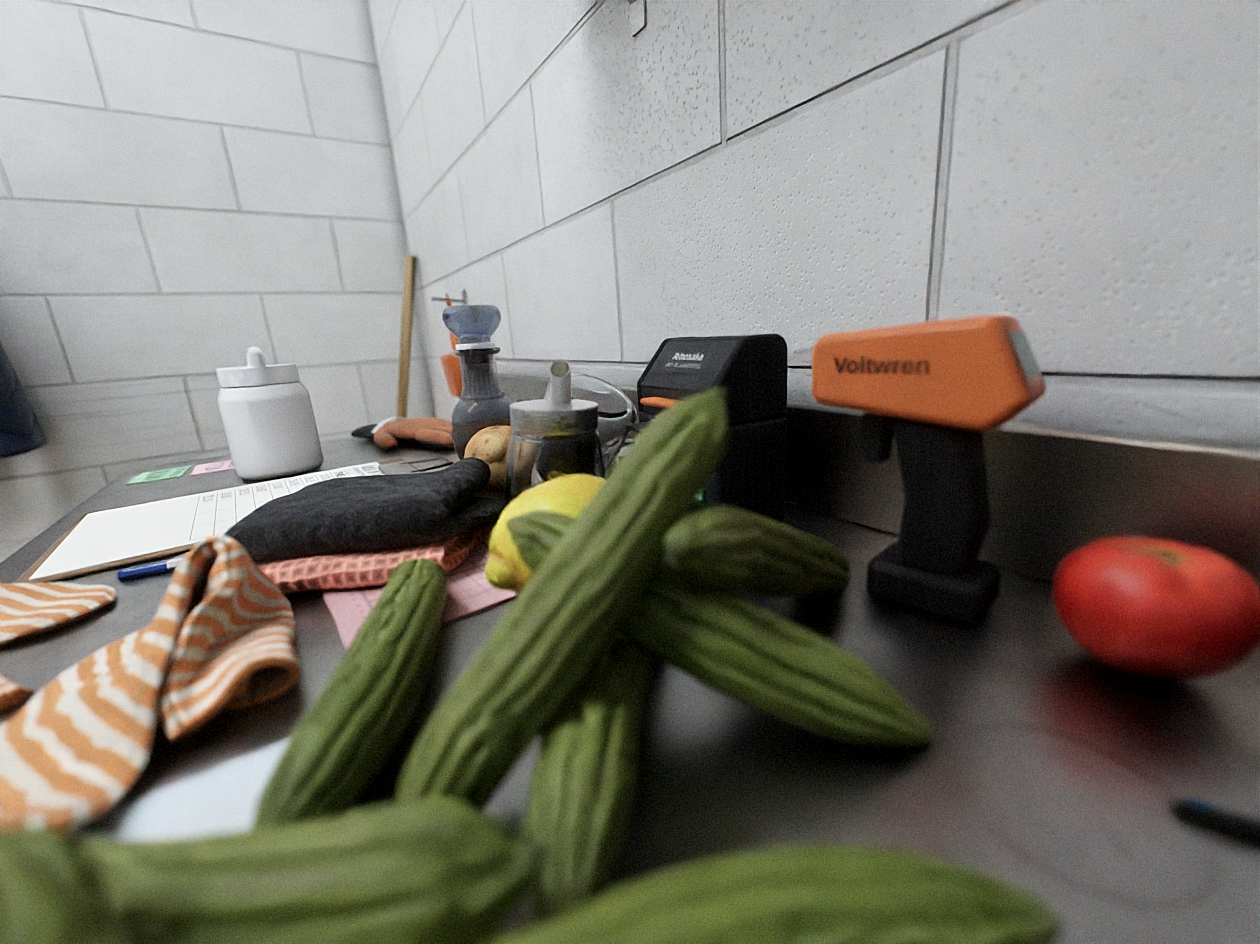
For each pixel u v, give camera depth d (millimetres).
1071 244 286
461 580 348
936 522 267
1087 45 266
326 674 259
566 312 798
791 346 457
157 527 488
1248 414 244
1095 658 225
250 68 1320
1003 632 260
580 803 148
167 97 1247
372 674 204
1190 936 131
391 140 1499
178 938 112
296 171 1407
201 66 1270
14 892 91
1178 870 147
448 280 1291
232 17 1285
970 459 254
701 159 503
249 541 343
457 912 109
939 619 274
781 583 234
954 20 311
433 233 1322
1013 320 245
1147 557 209
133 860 127
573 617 173
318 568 336
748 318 492
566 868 136
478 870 112
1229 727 194
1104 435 272
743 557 188
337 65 1416
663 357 433
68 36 1146
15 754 204
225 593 259
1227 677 220
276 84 1353
